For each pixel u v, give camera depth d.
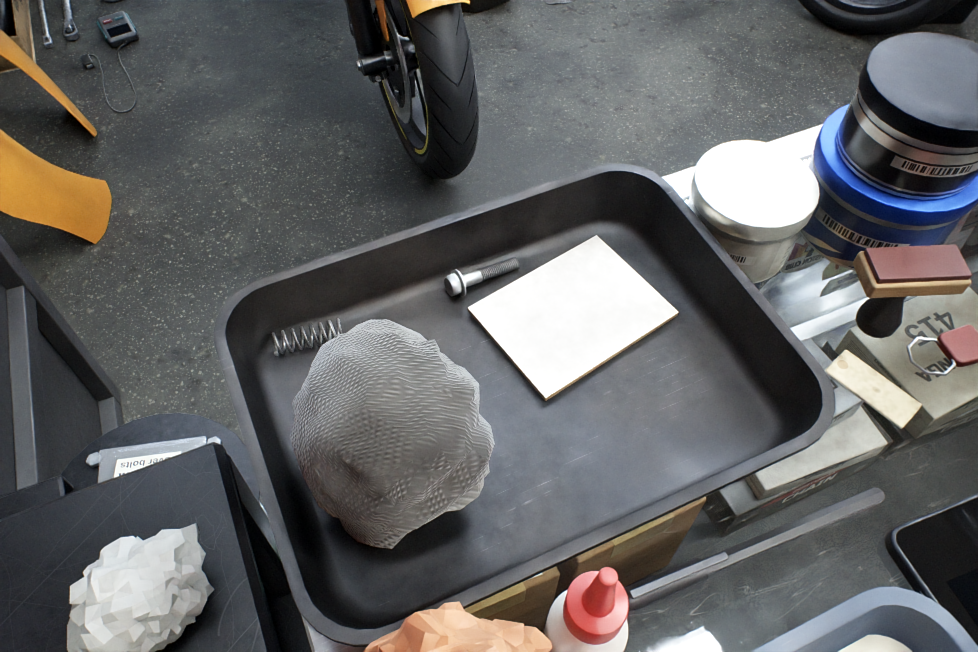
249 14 2.346
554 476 0.406
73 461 0.893
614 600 0.282
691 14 2.349
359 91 2.140
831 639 0.345
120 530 0.485
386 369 0.335
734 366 0.444
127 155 1.993
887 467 0.716
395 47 1.672
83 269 1.777
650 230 0.492
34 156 1.677
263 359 0.443
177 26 2.310
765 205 0.445
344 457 0.319
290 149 2.006
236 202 1.898
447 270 0.478
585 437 0.419
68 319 1.696
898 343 0.699
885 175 0.436
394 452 0.321
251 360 0.434
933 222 0.444
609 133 2.043
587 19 2.334
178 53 2.236
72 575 0.469
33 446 1.068
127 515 0.490
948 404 0.663
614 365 0.445
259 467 0.366
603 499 0.398
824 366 0.658
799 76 2.180
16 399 1.110
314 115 2.082
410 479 0.328
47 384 1.275
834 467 0.648
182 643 0.446
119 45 2.251
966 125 0.397
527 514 0.394
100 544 0.480
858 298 1.157
